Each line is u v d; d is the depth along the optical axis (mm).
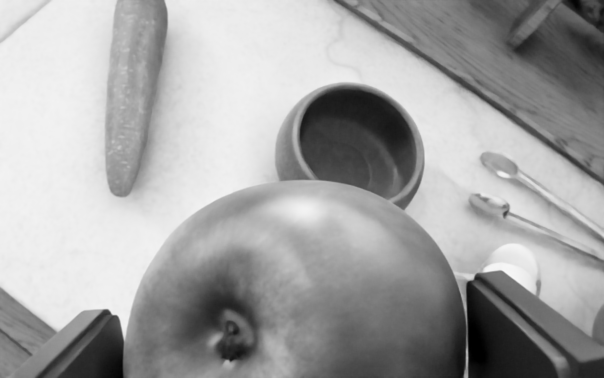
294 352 69
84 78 322
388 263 75
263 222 79
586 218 357
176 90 335
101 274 275
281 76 360
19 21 329
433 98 386
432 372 72
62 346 75
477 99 397
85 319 87
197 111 332
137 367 79
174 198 304
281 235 76
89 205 289
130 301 273
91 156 302
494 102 391
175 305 79
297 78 363
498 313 77
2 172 283
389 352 68
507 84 397
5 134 293
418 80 390
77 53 329
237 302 79
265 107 346
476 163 370
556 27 447
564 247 359
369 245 76
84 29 338
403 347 69
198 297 80
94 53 332
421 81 390
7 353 990
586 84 424
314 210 80
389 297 71
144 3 310
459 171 363
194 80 341
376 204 88
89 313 90
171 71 340
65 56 325
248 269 76
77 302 265
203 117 331
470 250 338
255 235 77
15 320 1022
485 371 85
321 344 67
